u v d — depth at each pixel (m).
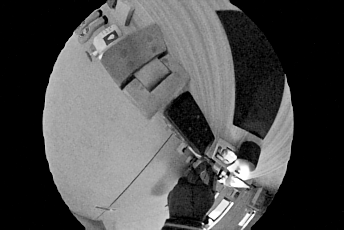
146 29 0.055
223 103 0.098
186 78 0.106
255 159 0.063
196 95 0.135
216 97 0.102
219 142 0.161
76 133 0.169
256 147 0.069
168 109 0.141
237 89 0.060
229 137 0.135
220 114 0.119
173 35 0.067
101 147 0.274
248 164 0.072
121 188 0.420
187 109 0.141
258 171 0.083
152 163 0.538
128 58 0.066
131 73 0.080
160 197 0.950
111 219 0.426
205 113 0.152
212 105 0.121
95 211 0.238
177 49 0.084
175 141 0.618
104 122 0.260
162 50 0.089
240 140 0.109
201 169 0.145
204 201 0.072
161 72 0.096
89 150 0.230
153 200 0.850
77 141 0.176
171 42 0.079
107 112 0.258
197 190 0.087
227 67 0.057
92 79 0.171
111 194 0.368
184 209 0.068
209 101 0.120
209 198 0.075
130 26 0.073
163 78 0.101
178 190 0.096
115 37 0.094
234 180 0.621
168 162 0.668
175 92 0.102
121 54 0.057
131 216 0.708
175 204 0.080
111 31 0.073
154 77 0.093
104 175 0.309
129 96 0.085
